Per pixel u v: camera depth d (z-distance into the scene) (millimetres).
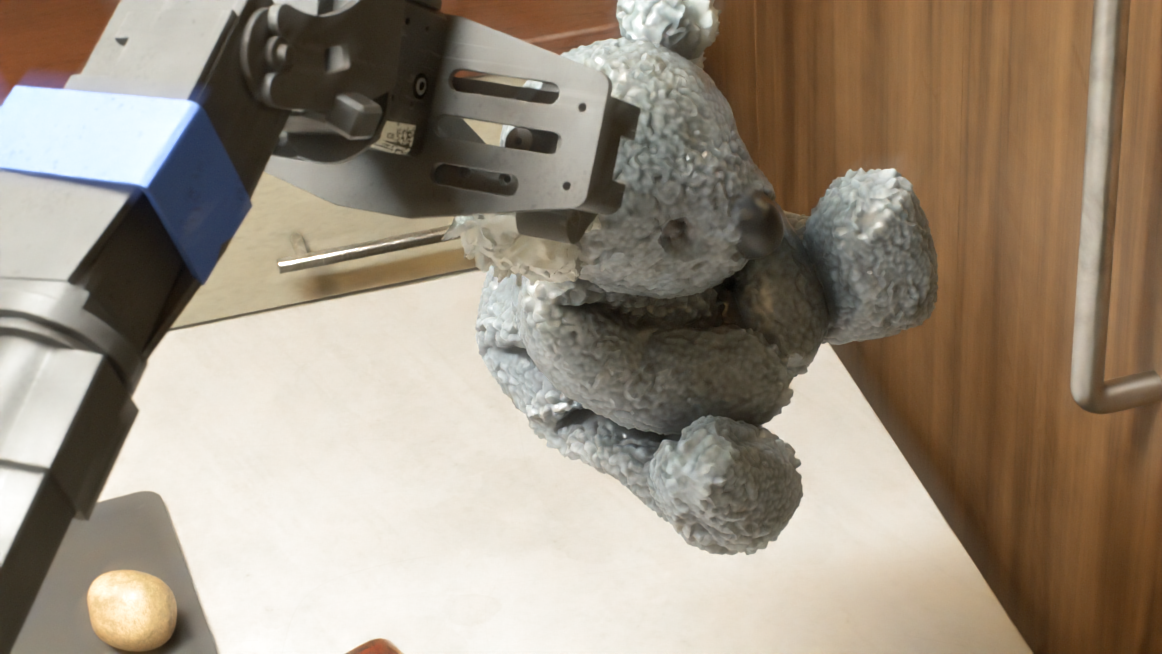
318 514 1382
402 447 1435
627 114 710
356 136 649
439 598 1310
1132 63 1183
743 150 849
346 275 1800
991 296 1444
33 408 562
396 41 678
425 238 1751
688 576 1313
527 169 706
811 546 1329
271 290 1788
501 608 1299
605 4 1772
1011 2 1319
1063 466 1384
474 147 715
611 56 836
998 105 1370
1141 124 1187
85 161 591
